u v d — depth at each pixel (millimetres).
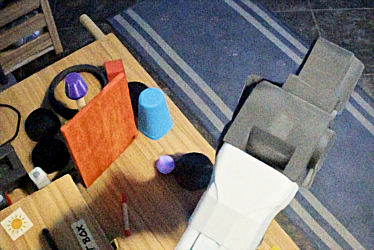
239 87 2154
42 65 2225
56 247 801
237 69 2208
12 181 989
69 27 2381
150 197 1004
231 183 401
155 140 1076
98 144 963
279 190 391
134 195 1007
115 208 992
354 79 475
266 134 404
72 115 1097
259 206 391
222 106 2102
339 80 453
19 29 2052
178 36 2322
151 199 1002
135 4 2446
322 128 394
